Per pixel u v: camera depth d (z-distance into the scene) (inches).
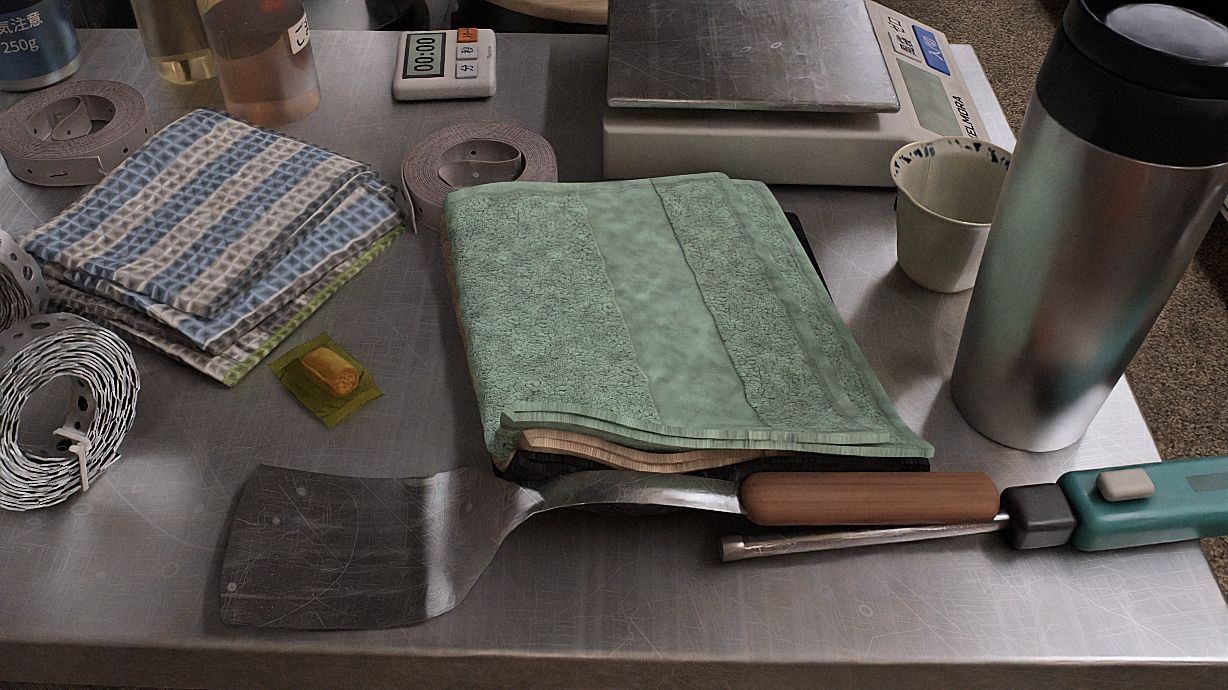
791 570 17.02
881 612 16.48
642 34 24.73
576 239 21.66
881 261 22.66
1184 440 60.31
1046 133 15.06
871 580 16.90
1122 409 19.65
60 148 23.93
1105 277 15.58
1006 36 94.73
